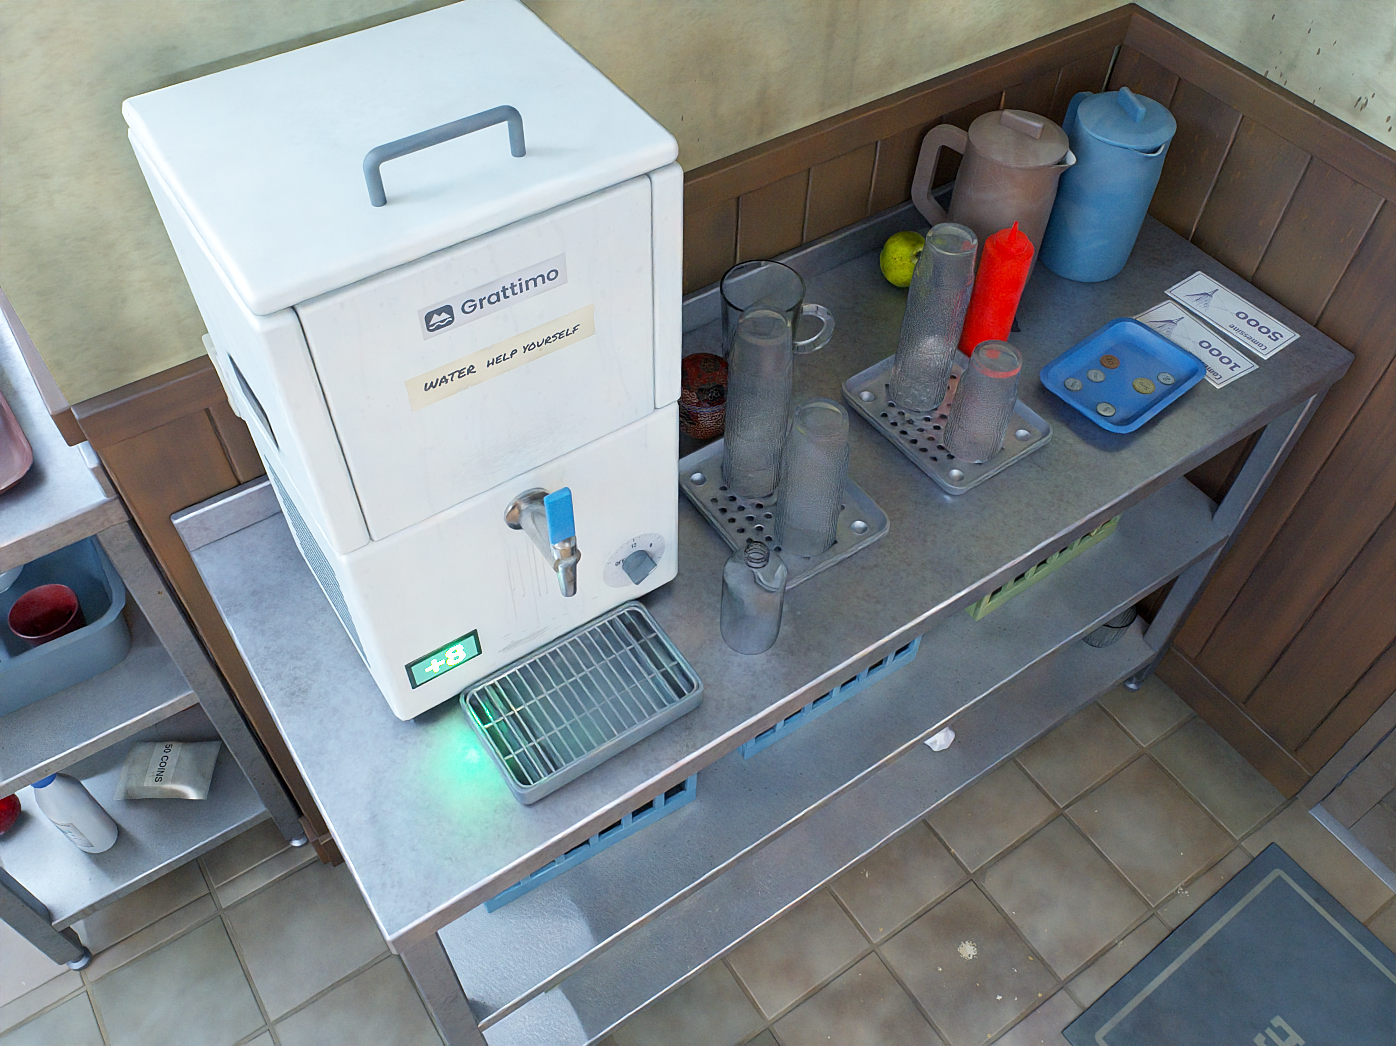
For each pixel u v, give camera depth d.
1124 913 1.803
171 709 1.444
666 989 1.581
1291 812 1.915
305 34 0.931
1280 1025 1.698
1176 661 2.012
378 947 1.745
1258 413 1.370
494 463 0.896
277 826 1.759
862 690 1.510
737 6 1.163
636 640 1.143
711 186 1.284
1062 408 1.367
